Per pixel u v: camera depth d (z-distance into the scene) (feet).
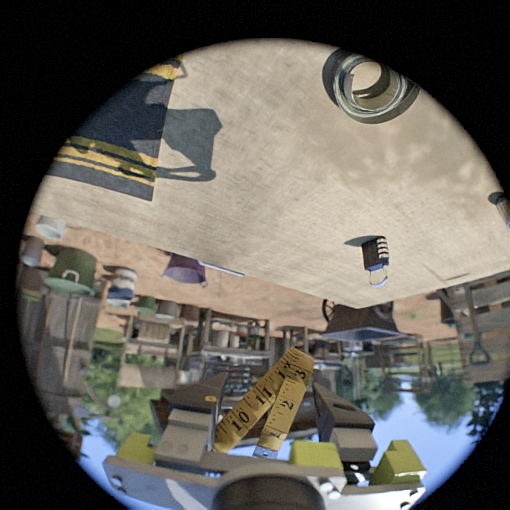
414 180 0.812
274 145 0.721
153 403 25.303
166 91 0.531
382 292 2.017
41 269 9.099
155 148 0.714
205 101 0.580
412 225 1.080
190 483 0.287
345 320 8.989
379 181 0.838
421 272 1.583
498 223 0.965
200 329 15.047
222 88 0.545
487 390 149.639
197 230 1.212
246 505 0.243
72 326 8.962
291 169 0.815
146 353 17.419
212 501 0.290
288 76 0.512
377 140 0.673
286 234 1.220
